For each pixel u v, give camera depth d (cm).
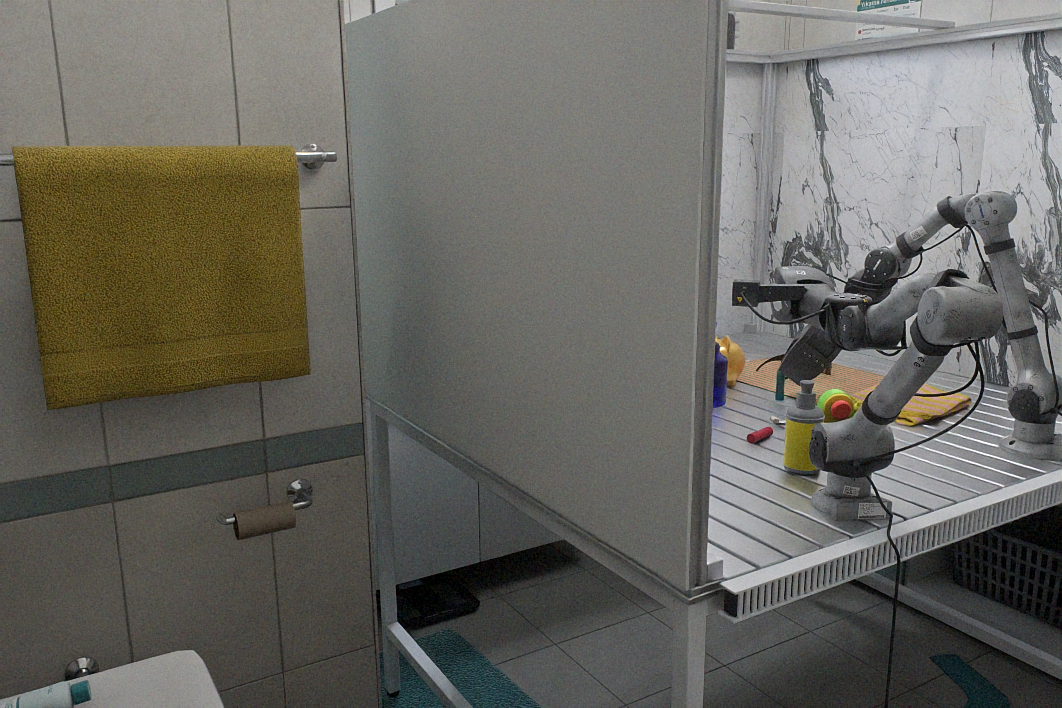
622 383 118.6
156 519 150.9
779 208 260.9
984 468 154.8
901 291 116.8
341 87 153.2
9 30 127.3
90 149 128.5
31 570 142.3
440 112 155.4
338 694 175.5
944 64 211.1
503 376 147.5
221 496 156.0
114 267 132.1
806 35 339.6
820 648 248.2
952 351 218.6
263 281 143.3
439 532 265.3
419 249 170.7
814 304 141.7
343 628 173.3
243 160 138.7
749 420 183.3
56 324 129.1
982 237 162.4
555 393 133.8
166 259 135.0
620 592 280.6
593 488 128.0
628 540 122.0
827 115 242.0
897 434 173.5
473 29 141.5
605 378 121.9
